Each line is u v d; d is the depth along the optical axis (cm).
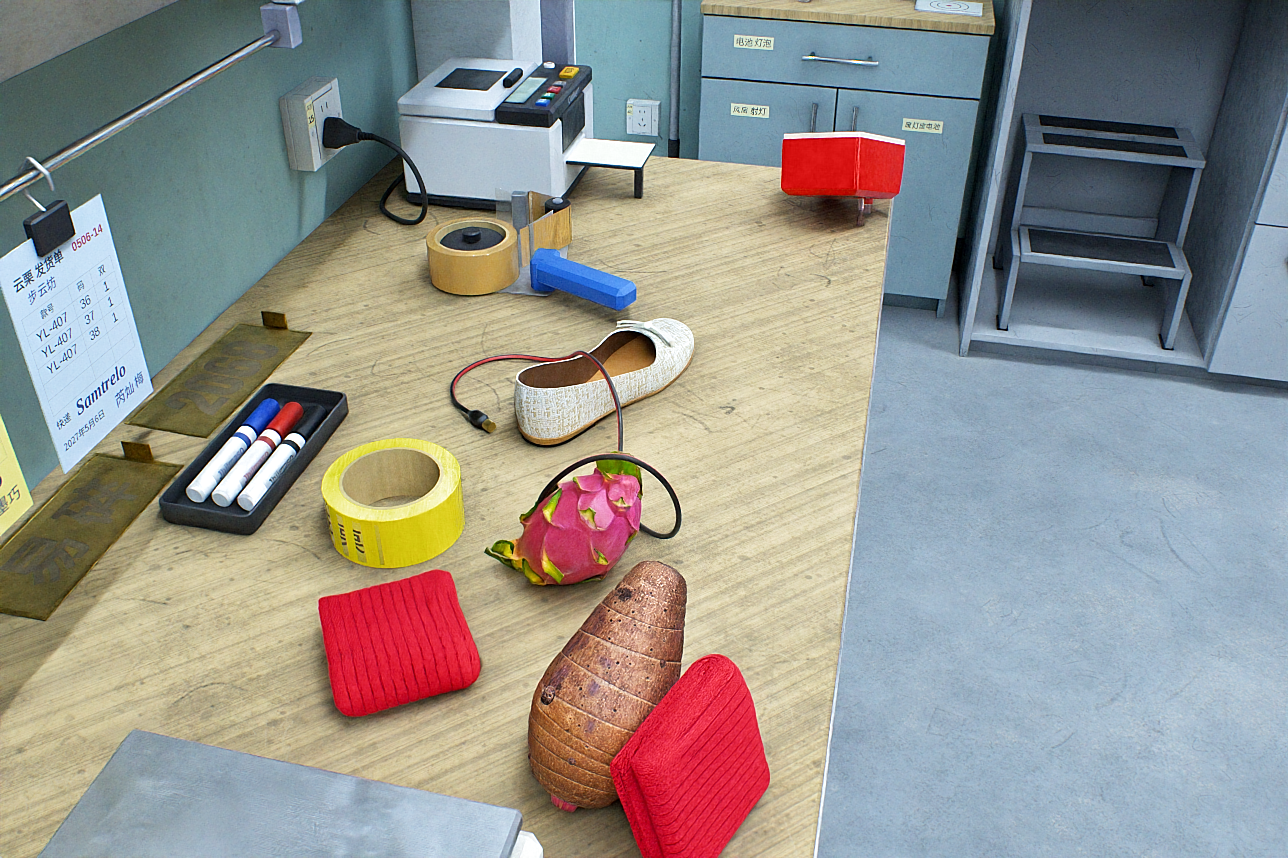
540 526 84.3
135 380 72.9
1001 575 207.5
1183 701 182.2
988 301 280.7
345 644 77.3
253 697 77.6
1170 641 193.5
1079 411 252.6
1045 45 271.1
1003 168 290.0
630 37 293.6
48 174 61.2
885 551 212.9
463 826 58.8
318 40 135.7
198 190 115.9
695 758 64.5
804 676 79.7
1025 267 296.6
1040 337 266.2
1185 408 253.9
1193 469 234.8
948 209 269.1
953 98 254.9
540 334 119.0
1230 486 230.0
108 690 77.9
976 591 203.9
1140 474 233.2
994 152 247.2
